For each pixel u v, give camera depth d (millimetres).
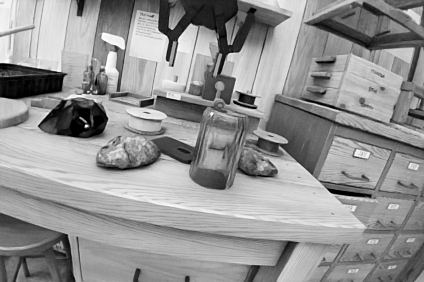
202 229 225
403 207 577
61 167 224
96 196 207
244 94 641
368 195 561
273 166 351
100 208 211
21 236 402
